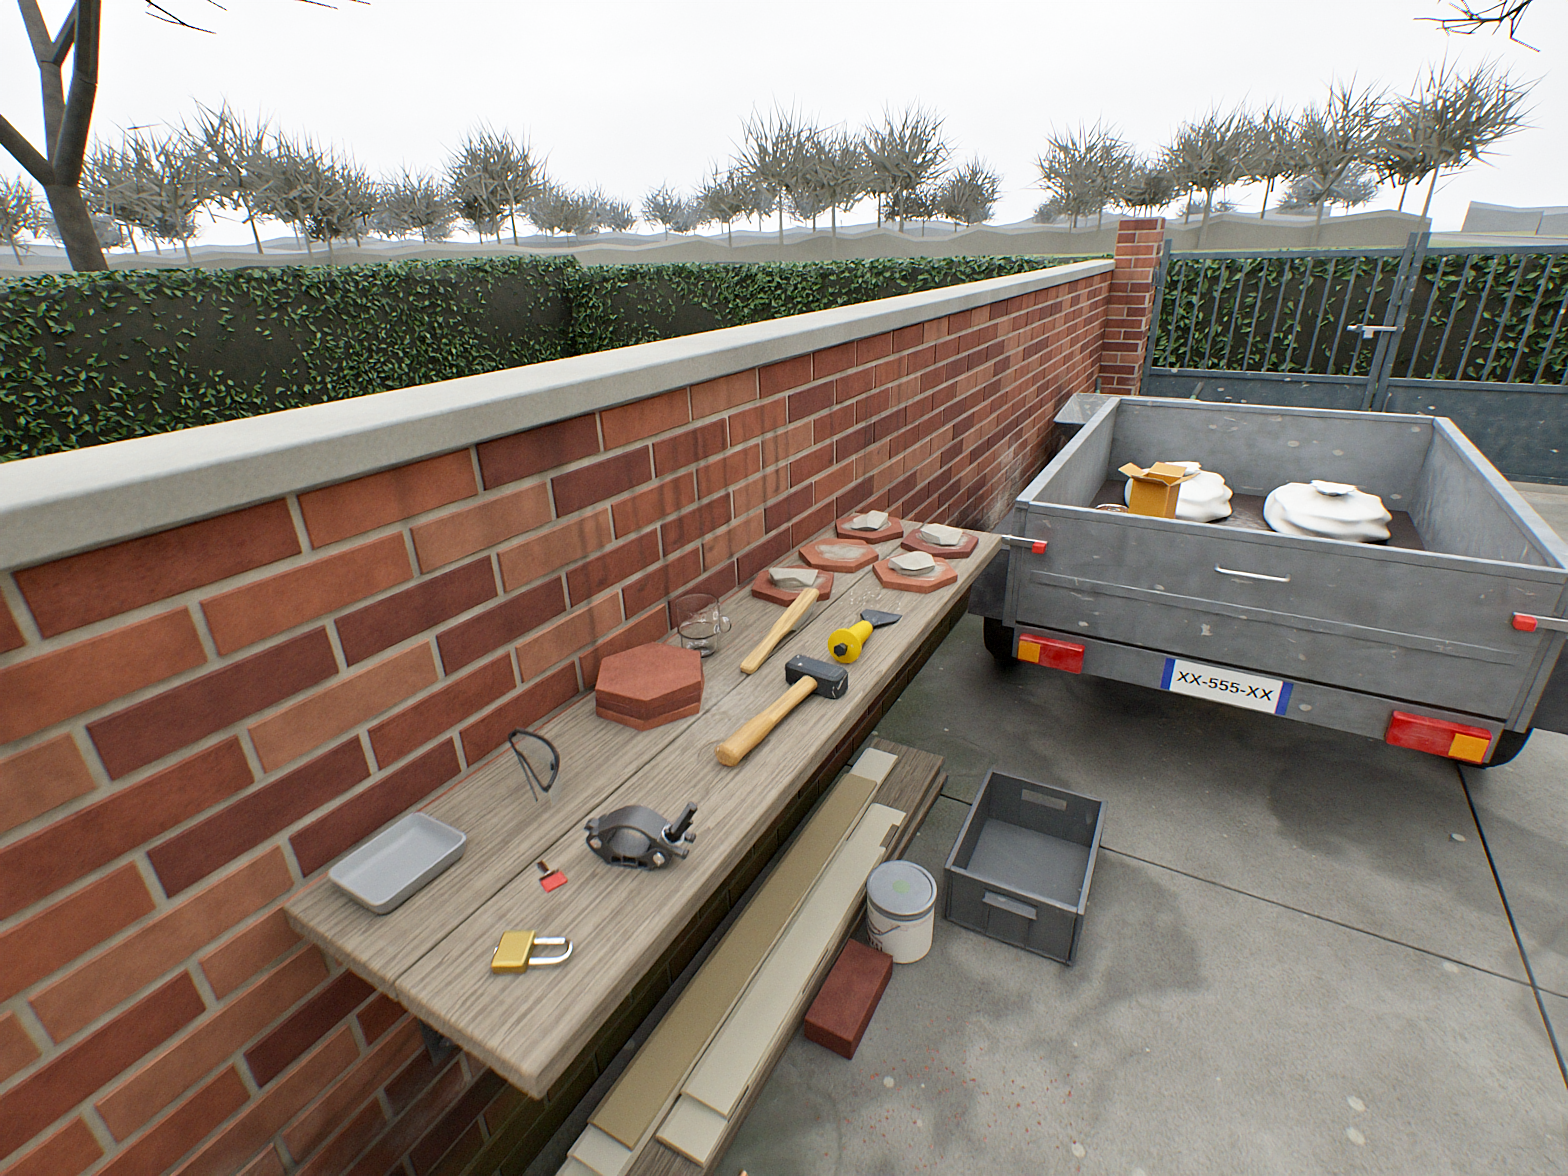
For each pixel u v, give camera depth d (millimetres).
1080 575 1955
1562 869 1880
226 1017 830
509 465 1024
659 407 1271
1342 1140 1339
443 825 926
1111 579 1919
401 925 821
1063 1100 1415
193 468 698
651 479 1289
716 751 1051
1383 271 6325
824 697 1206
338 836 907
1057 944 1665
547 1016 718
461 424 933
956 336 2519
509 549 1050
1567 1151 1312
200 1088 822
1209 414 3002
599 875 878
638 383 1196
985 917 1733
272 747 820
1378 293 6340
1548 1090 1405
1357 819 2060
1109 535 1882
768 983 1544
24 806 648
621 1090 1343
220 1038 828
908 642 1364
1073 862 1927
